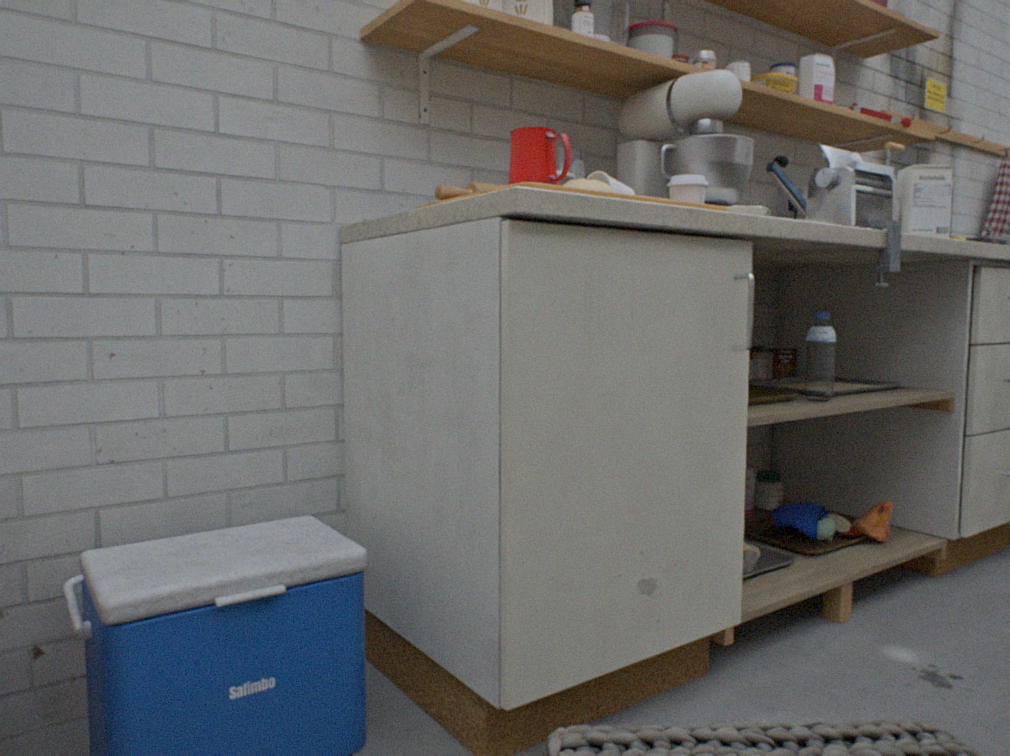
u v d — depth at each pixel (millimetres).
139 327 1342
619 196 1236
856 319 2190
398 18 1427
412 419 1324
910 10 2758
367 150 1569
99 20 1272
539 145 1243
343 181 1543
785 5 2150
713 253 1324
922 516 2064
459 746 1254
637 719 1338
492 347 1109
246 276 1444
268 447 1494
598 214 1133
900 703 1395
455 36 1504
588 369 1174
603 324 1185
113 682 1019
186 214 1374
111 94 1290
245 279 1444
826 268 2259
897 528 2111
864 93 2623
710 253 1320
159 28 1326
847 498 2240
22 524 1261
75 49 1255
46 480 1276
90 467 1314
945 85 2942
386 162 1596
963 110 3046
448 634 1257
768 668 1531
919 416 2057
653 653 1310
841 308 2226
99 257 1298
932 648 1624
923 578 2049
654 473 1278
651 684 1414
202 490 1426
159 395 1370
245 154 1427
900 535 2045
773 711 1366
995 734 1294
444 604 1263
